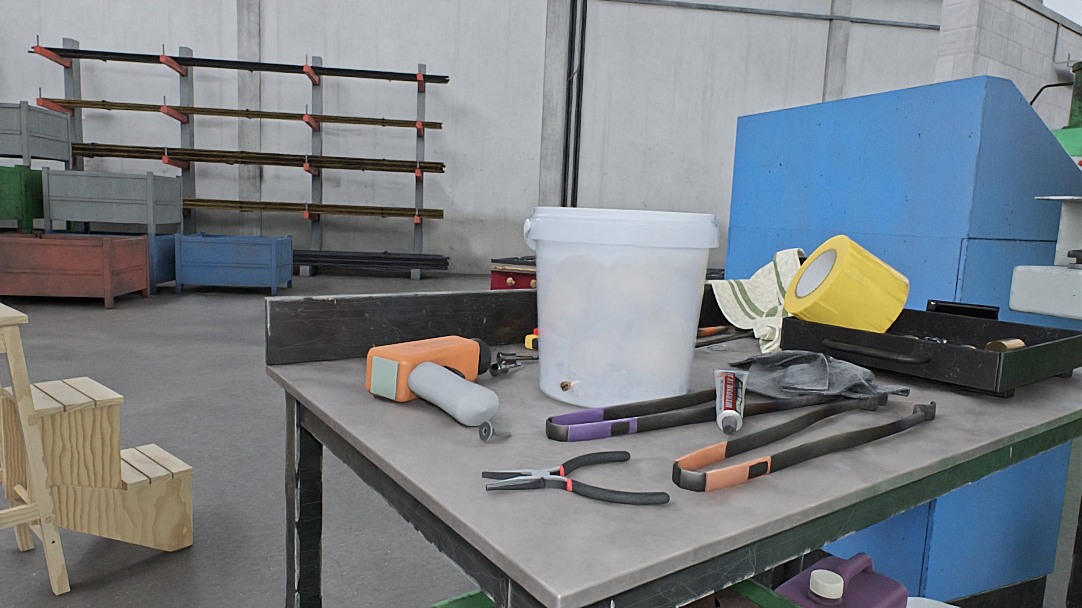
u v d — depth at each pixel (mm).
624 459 537
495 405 616
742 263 1932
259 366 4153
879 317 908
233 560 1901
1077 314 762
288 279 7911
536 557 383
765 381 774
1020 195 1378
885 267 927
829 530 547
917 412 675
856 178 1572
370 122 9770
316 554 865
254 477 2479
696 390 778
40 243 5868
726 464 544
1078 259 794
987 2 3962
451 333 941
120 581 1773
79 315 5621
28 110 6703
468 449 552
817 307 922
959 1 3988
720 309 1262
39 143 6906
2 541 1948
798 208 1737
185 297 6911
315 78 9641
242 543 1997
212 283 7227
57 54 9119
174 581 1784
